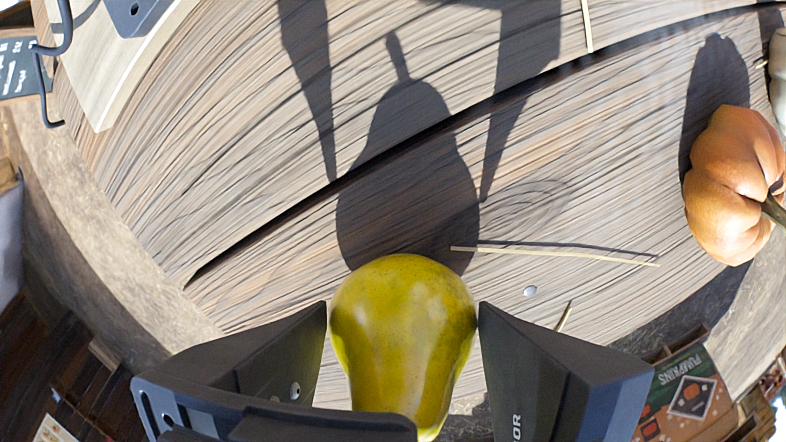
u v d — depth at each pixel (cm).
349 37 10.1
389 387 9.0
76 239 148.6
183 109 11.9
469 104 11.2
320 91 11.3
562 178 12.2
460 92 10.9
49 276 194.1
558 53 9.4
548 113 10.8
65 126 101.2
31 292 250.9
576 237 13.7
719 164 7.3
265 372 6.8
